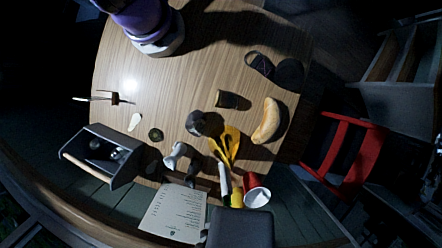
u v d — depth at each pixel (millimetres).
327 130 1208
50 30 608
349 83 998
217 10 283
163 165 413
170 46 275
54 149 385
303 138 729
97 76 312
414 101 413
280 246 379
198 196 377
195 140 392
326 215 597
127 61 310
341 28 878
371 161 347
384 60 736
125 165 296
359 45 924
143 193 450
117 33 279
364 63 988
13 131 261
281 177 970
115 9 117
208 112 370
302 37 310
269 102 336
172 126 376
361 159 395
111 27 269
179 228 252
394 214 725
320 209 650
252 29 304
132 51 303
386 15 729
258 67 319
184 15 283
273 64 336
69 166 367
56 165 328
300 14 858
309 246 381
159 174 423
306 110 679
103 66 305
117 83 327
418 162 1064
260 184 347
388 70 766
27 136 317
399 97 531
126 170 308
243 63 333
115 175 257
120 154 325
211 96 357
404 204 932
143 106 354
